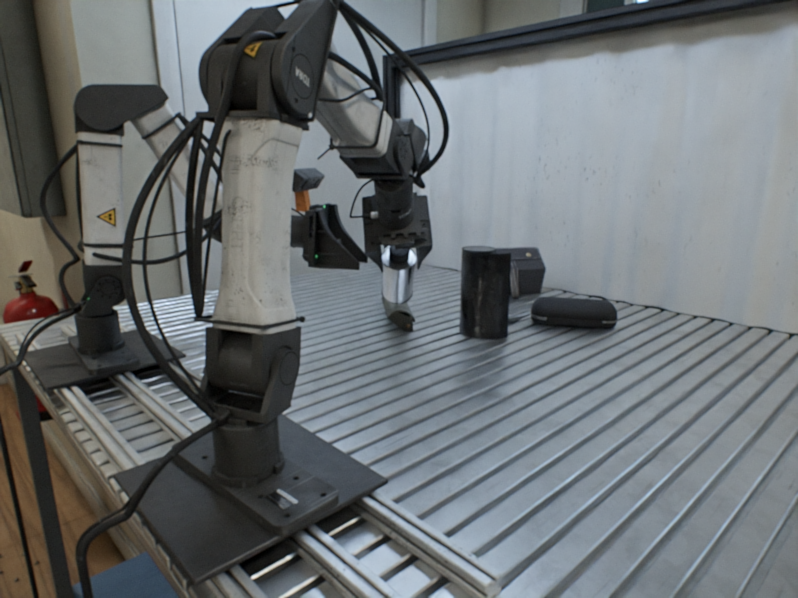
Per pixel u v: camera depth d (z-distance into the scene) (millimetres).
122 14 1253
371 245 872
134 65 1290
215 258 1524
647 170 1202
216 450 509
